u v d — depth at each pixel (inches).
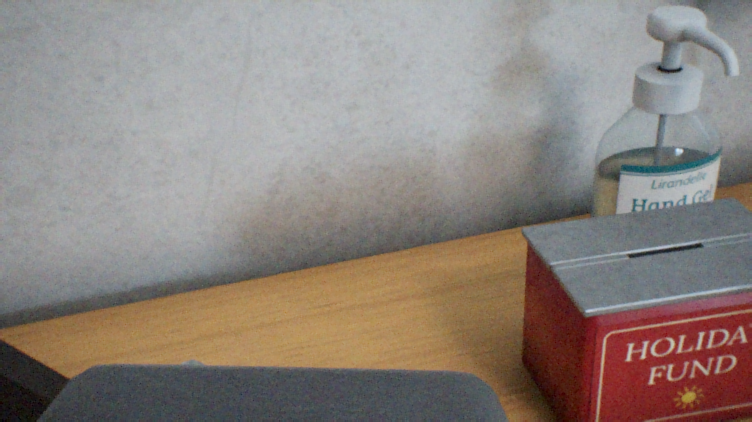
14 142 21.55
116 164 22.50
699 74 21.27
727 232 19.04
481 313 22.66
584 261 18.37
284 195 24.23
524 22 23.67
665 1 24.52
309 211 24.68
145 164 22.71
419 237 26.11
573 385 18.39
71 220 22.91
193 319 22.84
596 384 18.14
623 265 18.21
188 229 23.94
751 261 18.20
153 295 24.63
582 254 18.56
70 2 20.36
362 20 22.42
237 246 24.60
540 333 19.58
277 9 21.70
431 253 24.81
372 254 25.96
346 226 25.25
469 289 23.46
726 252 18.47
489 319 22.46
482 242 25.16
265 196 24.08
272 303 23.25
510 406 20.04
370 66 23.08
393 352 21.59
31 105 21.23
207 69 21.95
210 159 23.13
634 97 21.73
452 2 22.84
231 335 22.29
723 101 26.69
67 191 22.50
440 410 2.89
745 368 18.74
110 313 23.15
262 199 24.10
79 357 21.83
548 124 25.42
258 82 22.47
